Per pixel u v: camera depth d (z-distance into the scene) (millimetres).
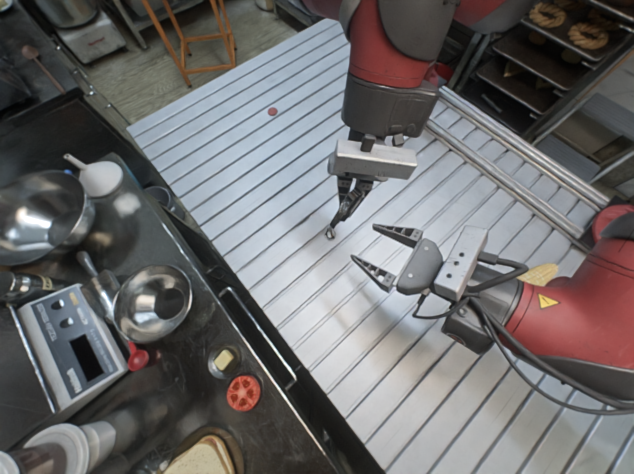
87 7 1835
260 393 519
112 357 520
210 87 865
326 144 774
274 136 796
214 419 508
